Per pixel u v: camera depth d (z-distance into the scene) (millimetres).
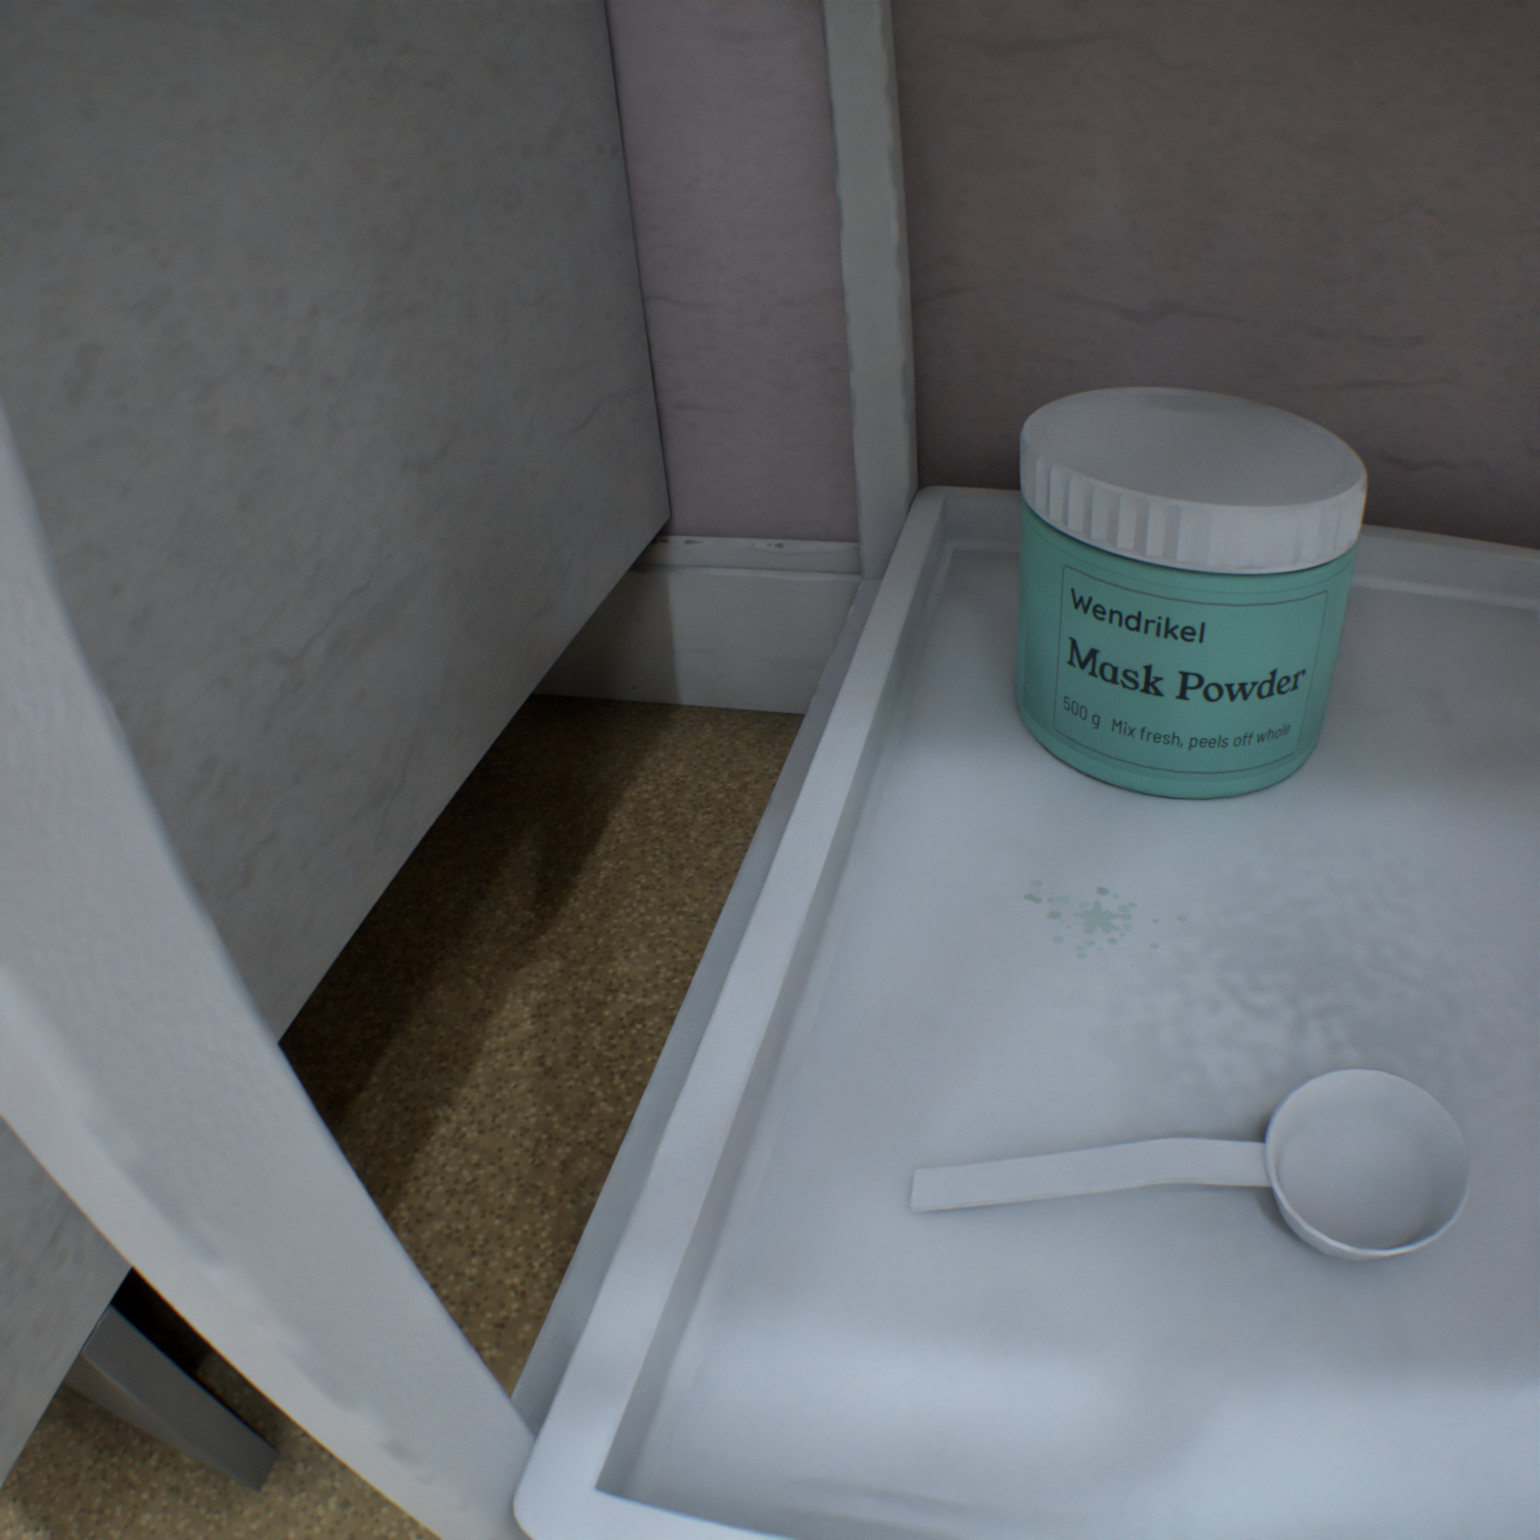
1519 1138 194
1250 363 402
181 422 219
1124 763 300
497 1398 142
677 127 408
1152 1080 226
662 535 532
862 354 395
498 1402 142
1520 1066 209
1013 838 295
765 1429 173
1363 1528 136
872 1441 169
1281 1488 147
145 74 180
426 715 337
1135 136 361
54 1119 75
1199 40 329
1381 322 372
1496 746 304
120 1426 270
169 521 221
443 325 316
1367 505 420
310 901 287
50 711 67
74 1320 196
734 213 427
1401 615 372
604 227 412
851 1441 169
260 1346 99
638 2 376
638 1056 392
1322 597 264
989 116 373
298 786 278
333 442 275
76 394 187
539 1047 398
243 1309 92
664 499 511
